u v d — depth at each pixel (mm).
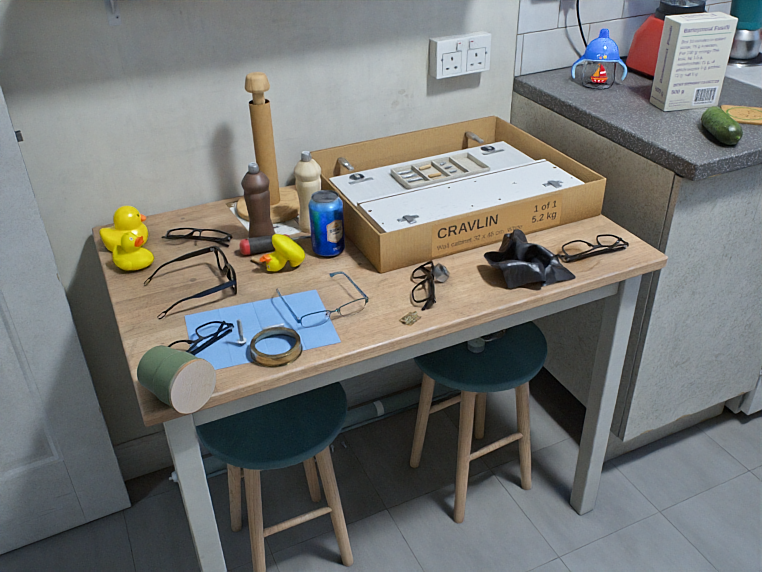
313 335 1219
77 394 1632
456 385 1571
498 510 1833
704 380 1830
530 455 1832
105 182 1545
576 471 1773
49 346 1545
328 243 1405
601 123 1590
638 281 1449
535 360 1620
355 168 1722
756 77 1784
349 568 1704
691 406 1866
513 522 1801
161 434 1928
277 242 1350
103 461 1754
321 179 1561
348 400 2150
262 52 1549
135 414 1872
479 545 1747
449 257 1420
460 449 1699
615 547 1733
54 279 1479
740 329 1783
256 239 1437
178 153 1581
